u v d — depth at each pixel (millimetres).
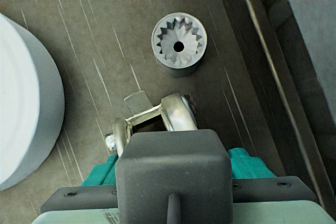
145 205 88
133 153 92
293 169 248
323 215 93
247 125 278
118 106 281
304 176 229
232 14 262
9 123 228
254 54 242
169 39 252
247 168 167
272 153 277
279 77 219
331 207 216
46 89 242
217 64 280
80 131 281
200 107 279
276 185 119
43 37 284
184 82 280
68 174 281
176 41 252
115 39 282
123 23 282
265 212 97
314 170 217
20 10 285
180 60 252
